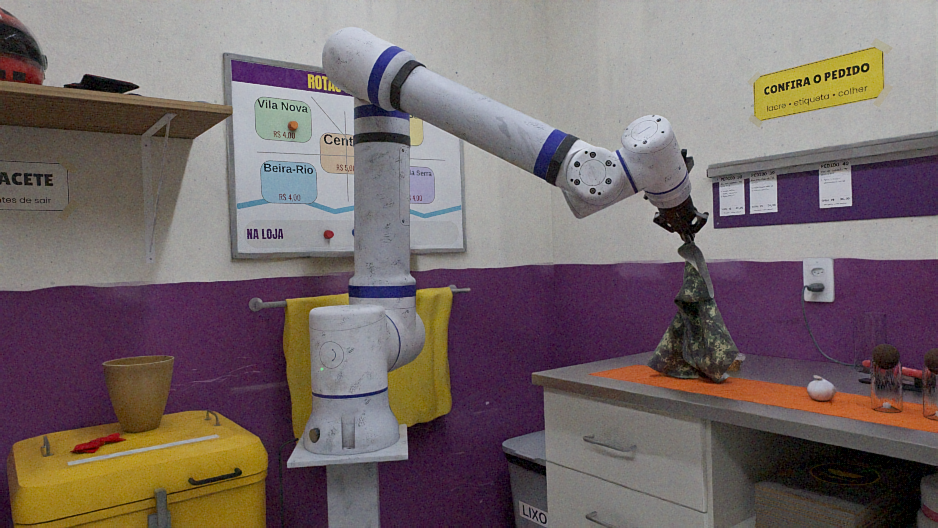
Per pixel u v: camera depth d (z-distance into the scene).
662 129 1.270
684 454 1.377
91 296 1.618
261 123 1.865
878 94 1.617
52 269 1.569
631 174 1.334
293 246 1.919
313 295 1.967
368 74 1.305
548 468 1.717
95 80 1.330
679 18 2.066
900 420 1.141
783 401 1.308
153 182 1.705
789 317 1.818
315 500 1.965
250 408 1.851
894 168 1.593
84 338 1.608
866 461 1.523
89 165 1.618
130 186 1.672
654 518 1.446
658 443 1.430
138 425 1.459
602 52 2.325
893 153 1.593
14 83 1.240
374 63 1.299
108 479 1.214
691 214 1.442
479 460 2.340
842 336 1.707
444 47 2.264
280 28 1.913
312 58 1.972
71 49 1.597
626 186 1.327
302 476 1.941
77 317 1.599
